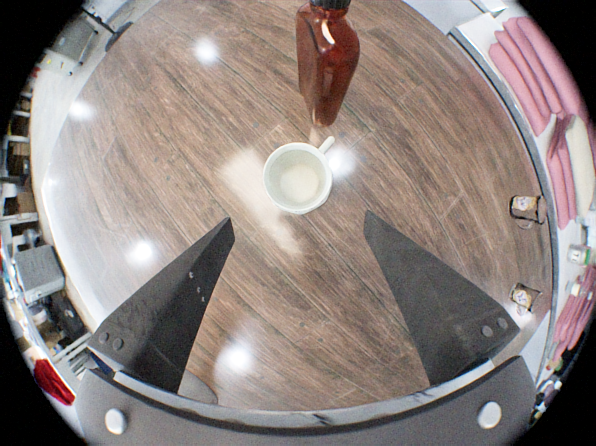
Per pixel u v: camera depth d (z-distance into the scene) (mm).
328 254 304
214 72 272
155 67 268
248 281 312
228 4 246
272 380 339
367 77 269
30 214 1094
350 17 250
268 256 306
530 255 296
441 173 285
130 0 819
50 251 1209
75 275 333
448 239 297
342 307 314
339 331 320
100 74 262
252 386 344
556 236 277
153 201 300
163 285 64
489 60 232
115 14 843
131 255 314
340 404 348
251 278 311
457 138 275
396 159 285
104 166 294
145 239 309
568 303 289
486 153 275
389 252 95
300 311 316
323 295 312
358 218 297
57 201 308
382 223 111
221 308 319
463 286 55
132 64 264
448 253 300
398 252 85
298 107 279
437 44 248
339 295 311
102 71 261
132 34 248
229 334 326
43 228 1295
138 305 52
